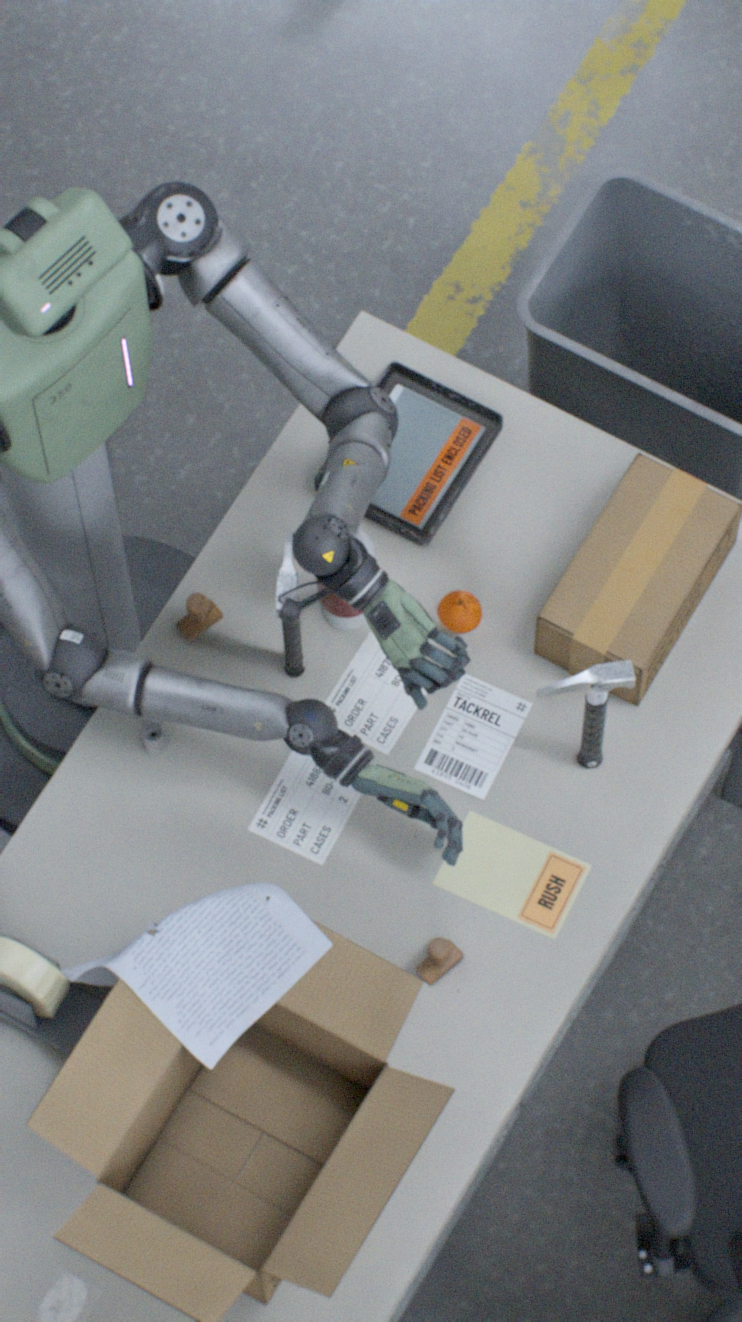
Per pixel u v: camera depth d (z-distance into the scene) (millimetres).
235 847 4633
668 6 6185
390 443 4541
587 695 4471
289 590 4353
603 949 4568
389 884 4609
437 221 6011
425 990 4548
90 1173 4455
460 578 4787
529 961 4562
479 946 4572
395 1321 5036
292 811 4652
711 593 4772
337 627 4751
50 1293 4391
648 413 5342
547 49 6151
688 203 5370
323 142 6079
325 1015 4357
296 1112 4477
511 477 4848
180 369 5901
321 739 4511
